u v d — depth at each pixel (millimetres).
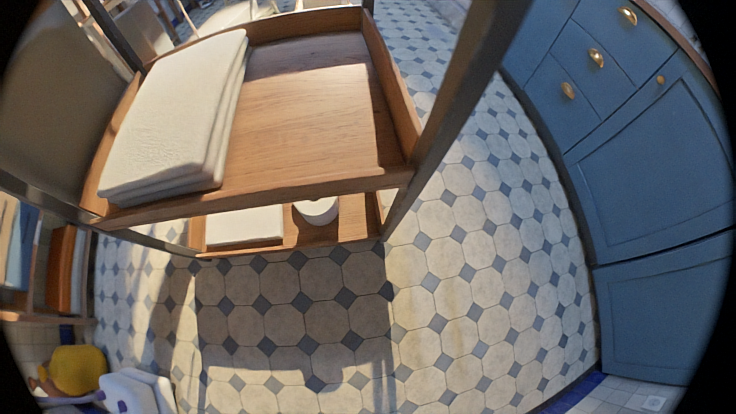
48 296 367
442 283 710
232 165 276
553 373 545
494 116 998
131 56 275
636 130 379
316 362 612
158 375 524
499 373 577
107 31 187
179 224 769
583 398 399
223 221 574
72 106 165
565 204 823
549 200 829
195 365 569
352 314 674
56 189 154
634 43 258
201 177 229
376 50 319
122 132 232
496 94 1068
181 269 702
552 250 743
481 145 922
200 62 282
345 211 622
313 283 709
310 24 376
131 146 221
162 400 413
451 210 807
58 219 573
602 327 528
